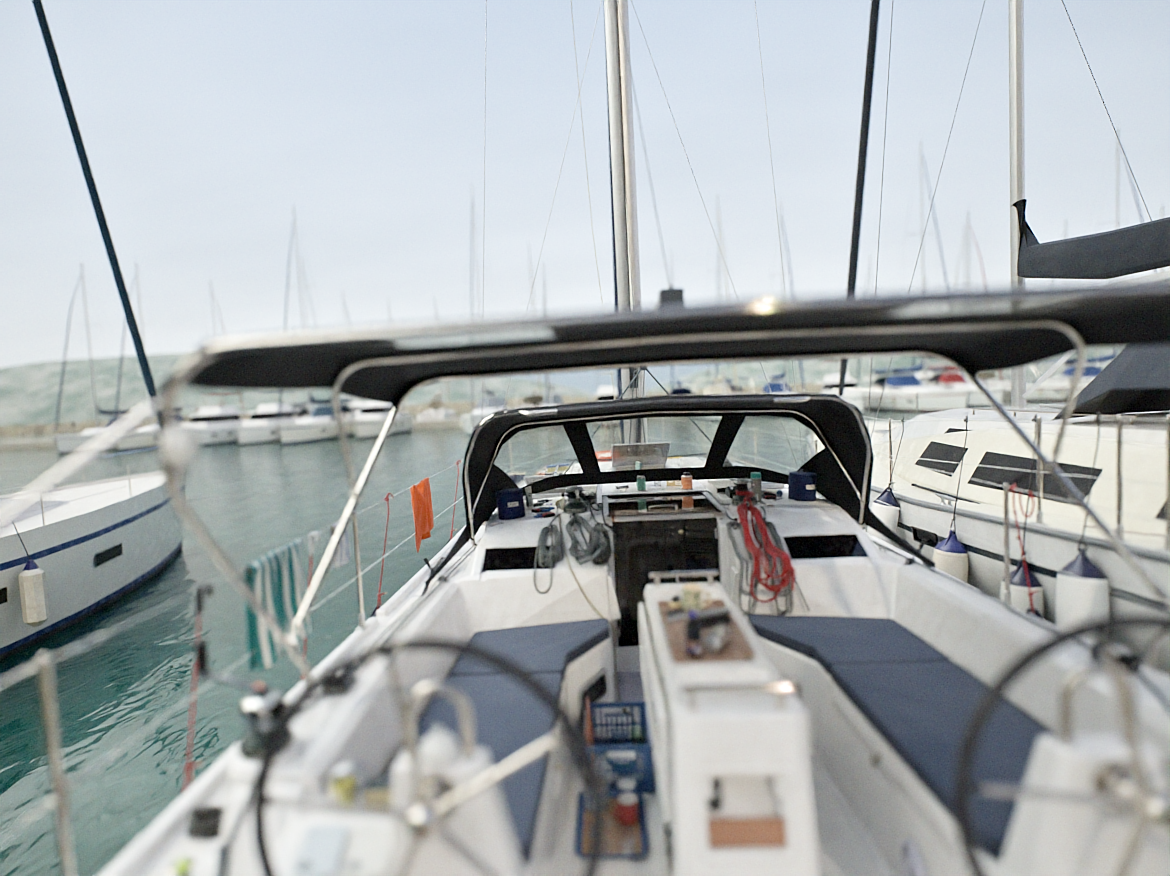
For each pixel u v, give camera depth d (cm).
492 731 245.4
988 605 289.3
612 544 401.1
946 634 298.6
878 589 354.4
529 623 361.3
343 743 207.5
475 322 158.0
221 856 177.5
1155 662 221.7
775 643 330.4
